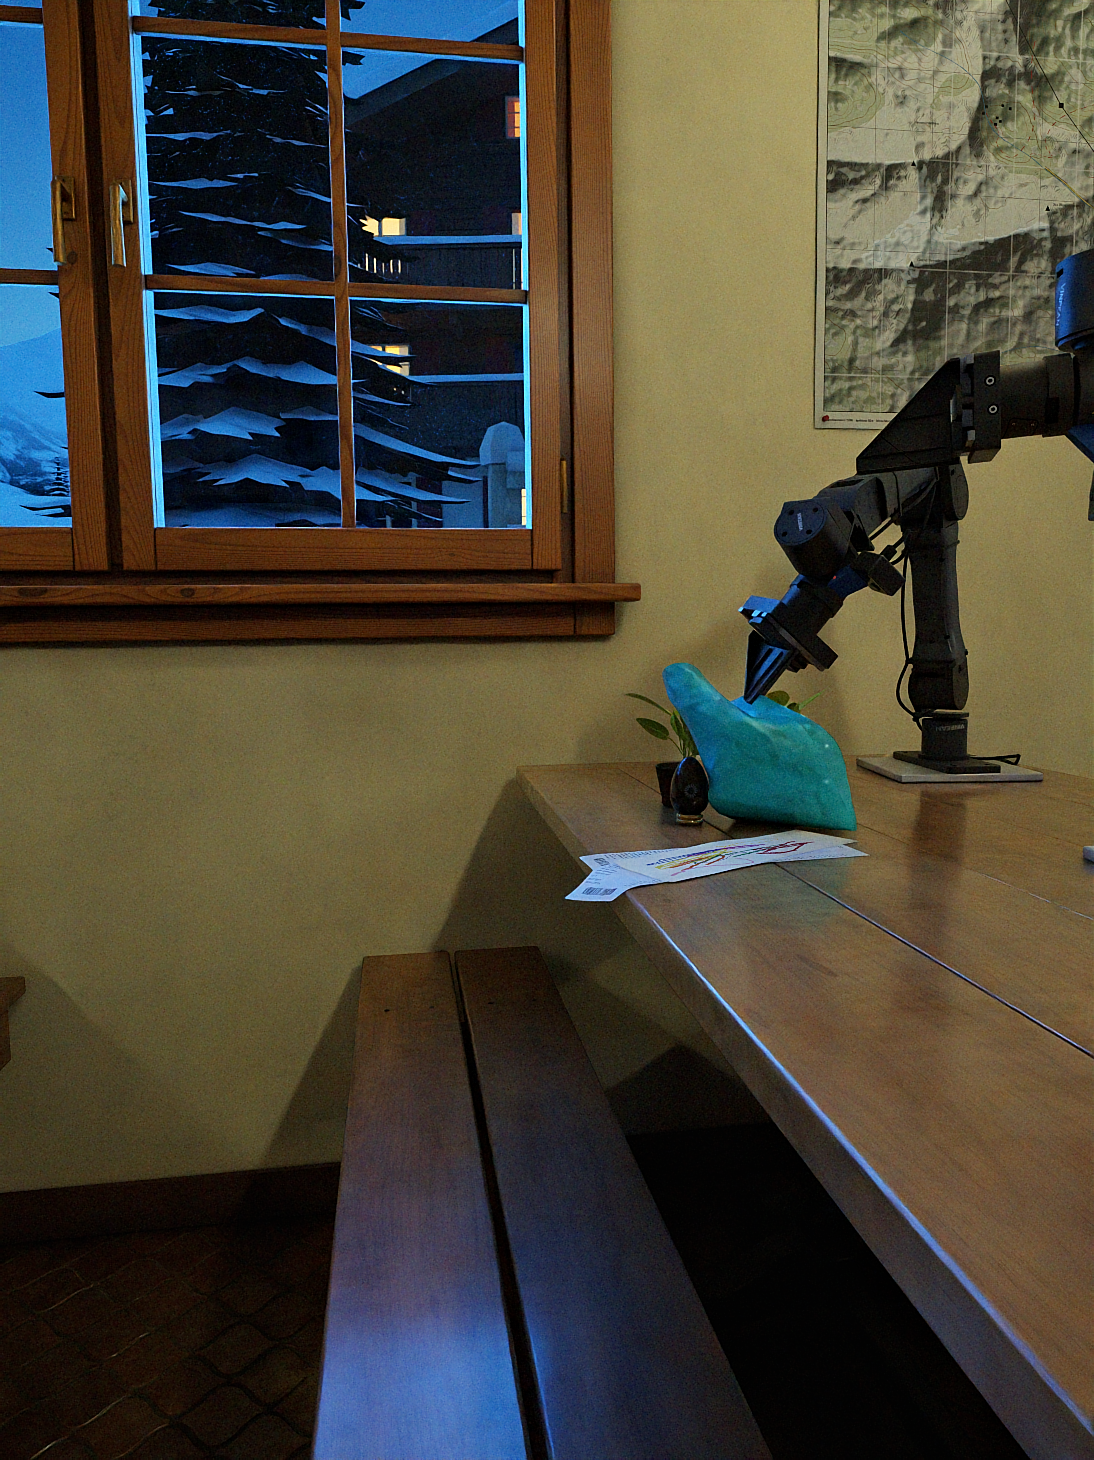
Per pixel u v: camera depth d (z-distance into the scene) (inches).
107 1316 54.08
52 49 53.90
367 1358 26.49
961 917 27.04
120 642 58.55
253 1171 62.47
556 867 63.89
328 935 62.03
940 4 62.48
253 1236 61.10
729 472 63.28
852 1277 50.12
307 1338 52.09
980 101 63.46
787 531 41.01
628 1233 31.90
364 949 62.46
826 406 63.77
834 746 39.02
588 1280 29.59
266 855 60.99
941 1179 14.08
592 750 63.55
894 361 64.18
